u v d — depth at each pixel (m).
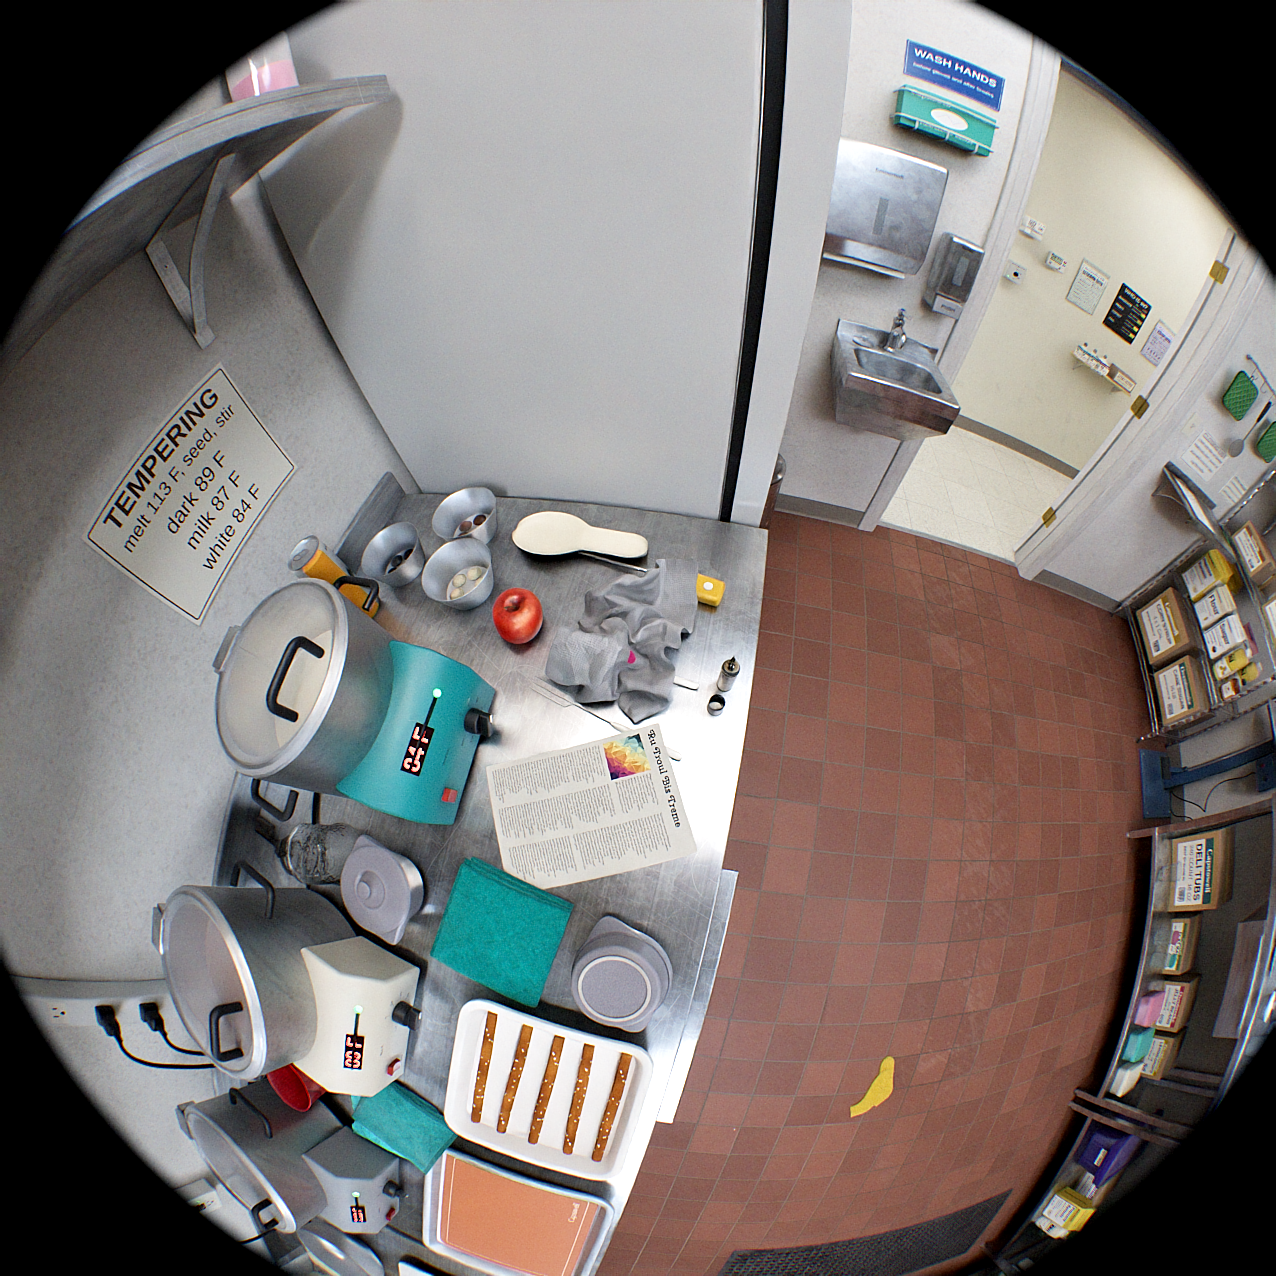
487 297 0.320
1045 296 1.049
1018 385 1.637
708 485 0.539
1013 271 1.025
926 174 0.372
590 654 0.417
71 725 0.123
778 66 0.080
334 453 0.465
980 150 0.251
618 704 0.461
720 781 0.423
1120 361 1.042
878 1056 0.819
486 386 0.437
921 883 1.080
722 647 0.488
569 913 0.361
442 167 0.172
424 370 0.414
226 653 0.285
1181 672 0.944
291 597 0.321
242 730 0.282
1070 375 1.362
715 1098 0.808
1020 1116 0.495
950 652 1.430
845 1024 0.896
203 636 0.313
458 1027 0.283
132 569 0.196
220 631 0.339
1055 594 1.539
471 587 0.535
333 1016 0.213
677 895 0.374
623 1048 0.280
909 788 1.223
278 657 0.353
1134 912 0.809
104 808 0.154
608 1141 0.238
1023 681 1.356
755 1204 0.537
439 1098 0.254
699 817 0.408
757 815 1.224
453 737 0.382
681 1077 0.314
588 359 0.389
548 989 0.331
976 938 0.960
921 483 1.844
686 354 0.365
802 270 0.253
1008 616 1.491
